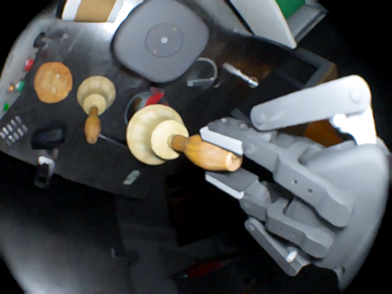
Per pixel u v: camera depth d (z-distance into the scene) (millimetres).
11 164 483
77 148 381
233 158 112
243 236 4022
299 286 2827
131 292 532
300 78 1526
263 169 2511
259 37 325
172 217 2179
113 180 494
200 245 2694
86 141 379
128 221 2060
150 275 1679
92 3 168
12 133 287
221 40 337
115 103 365
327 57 1403
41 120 311
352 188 51
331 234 64
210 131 123
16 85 192
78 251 512
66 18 172
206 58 360
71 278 415
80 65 277
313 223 74
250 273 3004
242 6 249
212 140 119
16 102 252
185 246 2443
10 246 312
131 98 371
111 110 372
